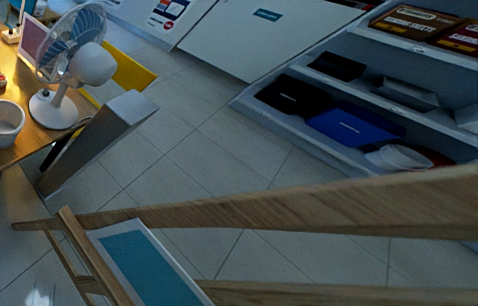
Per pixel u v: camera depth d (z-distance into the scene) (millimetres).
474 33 1093
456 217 149
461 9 1202
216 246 1114
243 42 2077
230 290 285
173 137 1642
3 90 782
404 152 1416
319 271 1076
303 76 1780
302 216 212
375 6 1508
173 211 326
